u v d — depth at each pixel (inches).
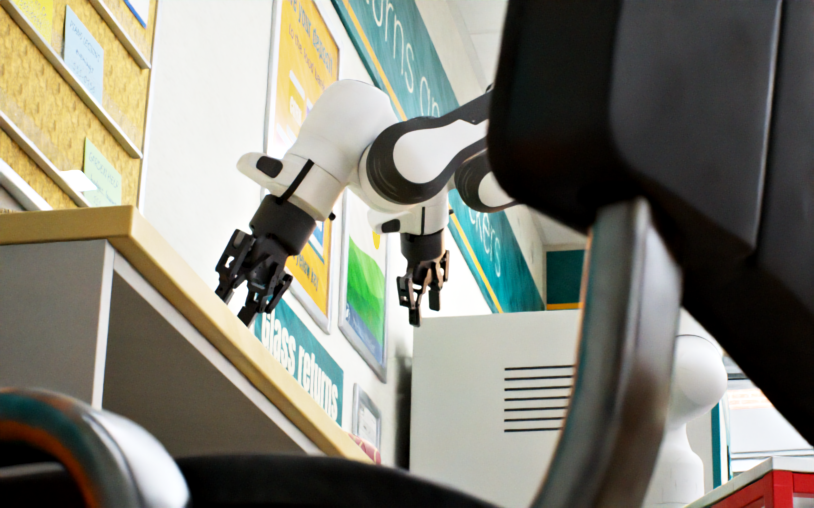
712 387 103.80
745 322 17.91
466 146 82.27
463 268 224.69
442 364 179.41
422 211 109.26
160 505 16.04
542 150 15.79
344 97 84.11
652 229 15.98
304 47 151.72
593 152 15.52
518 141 15.93
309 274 149.29
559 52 15.91
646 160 15.68
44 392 16.95
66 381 50.19
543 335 178.25
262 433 69.61
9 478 18.65
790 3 17.76
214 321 58.90
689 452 105.51
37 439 16.66
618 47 15.58
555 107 15.74
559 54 15.90
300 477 16.82
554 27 16.05
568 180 15.83
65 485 18.01
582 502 15.22
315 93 154.65
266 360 64.63
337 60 163.22
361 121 84.07
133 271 53.70
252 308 84.30
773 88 17.47
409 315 112.89
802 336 17.87
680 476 104.10
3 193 89.74
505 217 259.13
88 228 51.88
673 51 16.13
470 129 82.45
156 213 112.88
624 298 15.63
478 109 82.88
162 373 62.17
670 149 15.94
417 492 16.97
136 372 62.15
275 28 141.83
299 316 145.84
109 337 58.40
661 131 15.87
